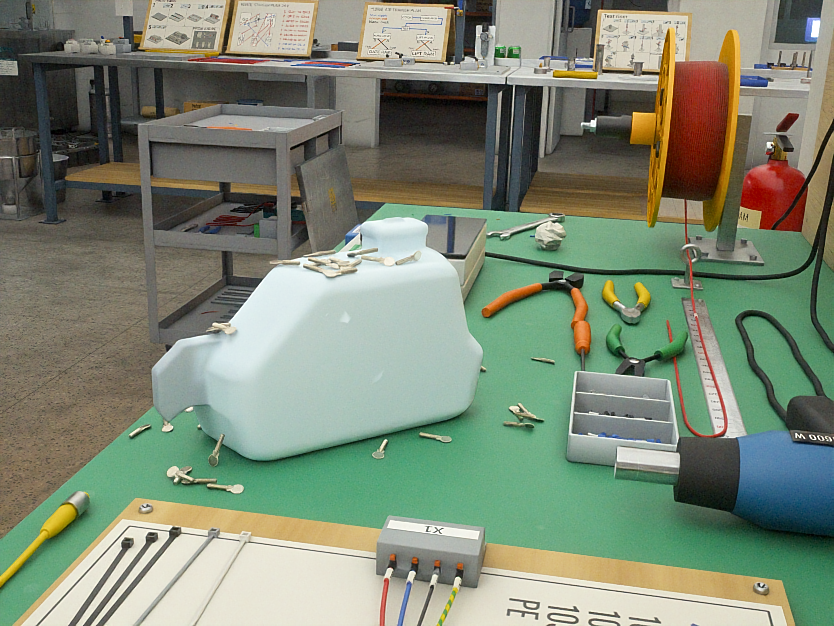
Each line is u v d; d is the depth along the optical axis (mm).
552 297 1252
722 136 1368
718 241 1501
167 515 666
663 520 715
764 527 696
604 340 1097
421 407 843
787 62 7148
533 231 1613
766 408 924
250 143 2718
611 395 882
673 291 1296
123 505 712
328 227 2994
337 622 557
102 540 633
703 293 1292
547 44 7431
